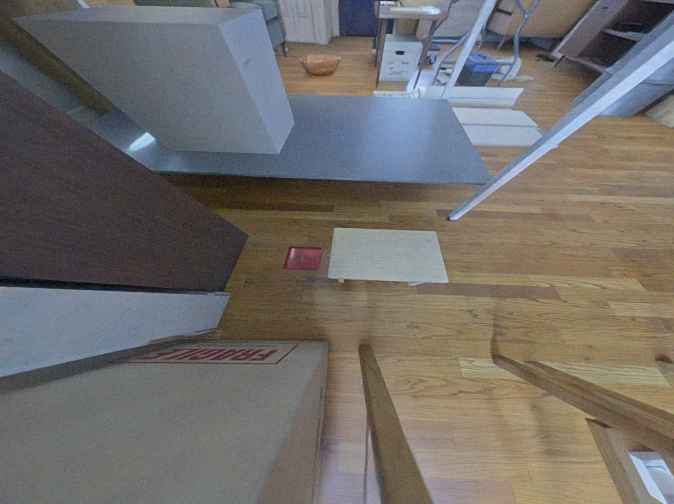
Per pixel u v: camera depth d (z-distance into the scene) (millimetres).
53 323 216
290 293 544
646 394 424
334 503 331
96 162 261
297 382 228
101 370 257
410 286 561
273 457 120
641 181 865
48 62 865
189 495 95
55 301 217
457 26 2287
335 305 527
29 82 875
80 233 250
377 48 1702
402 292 551
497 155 971
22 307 195
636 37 1318
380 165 552
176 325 373
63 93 977
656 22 1450
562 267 605
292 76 1636
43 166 217
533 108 1317
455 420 395
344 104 798
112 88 411
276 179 837
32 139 209
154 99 431
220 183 816
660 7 1378
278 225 688
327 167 543
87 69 378
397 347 470
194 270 438
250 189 797
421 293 550
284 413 165
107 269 281
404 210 739
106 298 262
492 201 775
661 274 596
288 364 291
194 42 330
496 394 420
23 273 209
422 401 412
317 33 2240
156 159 554
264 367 277
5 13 715
